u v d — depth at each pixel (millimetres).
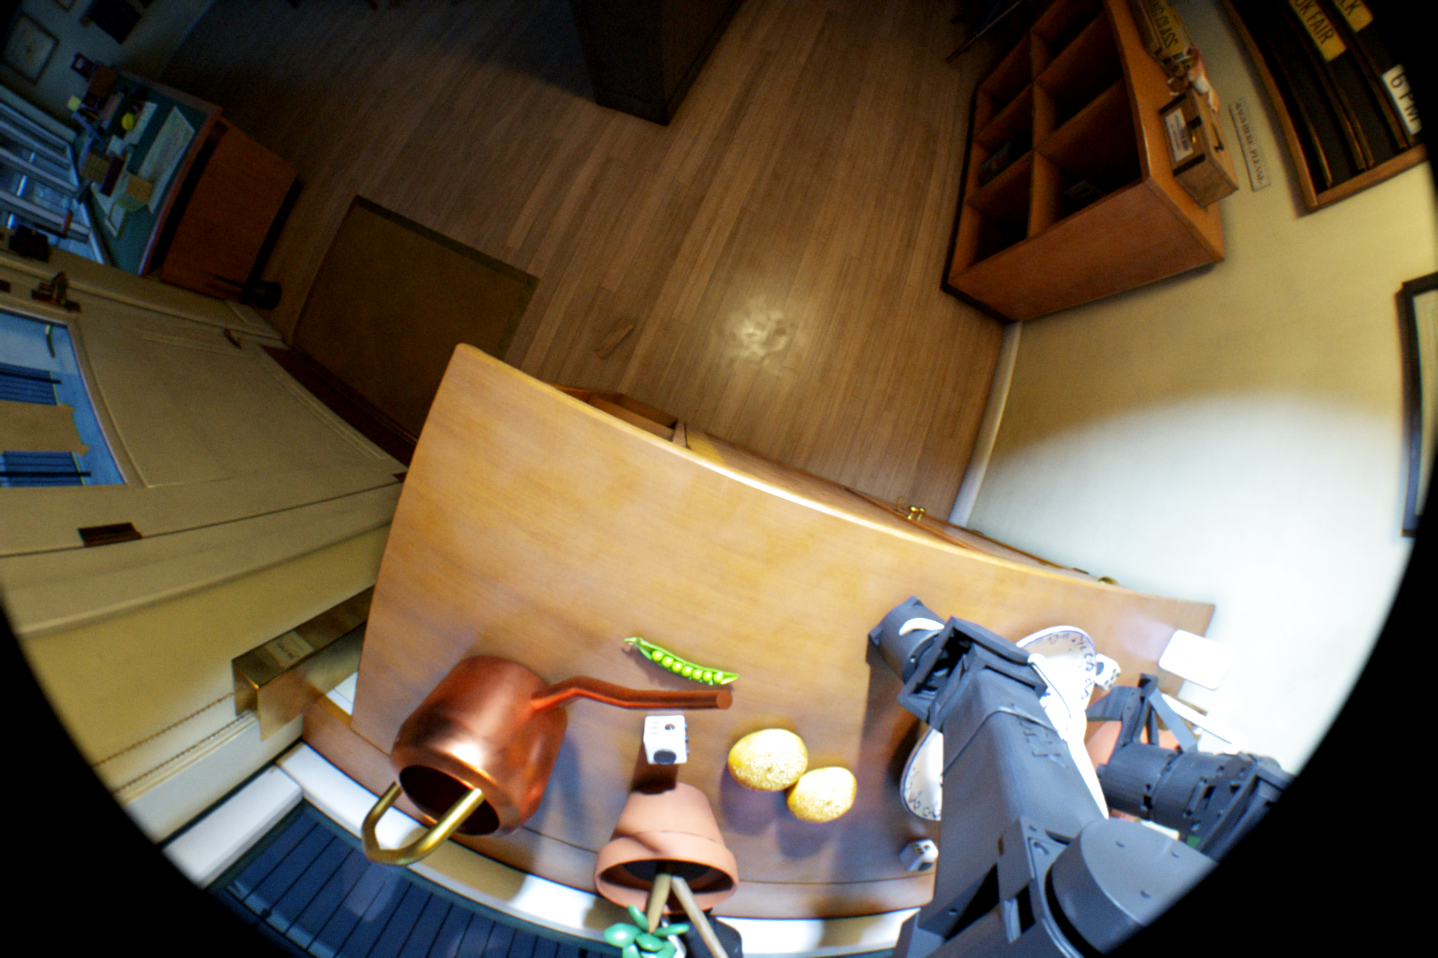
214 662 181
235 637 236
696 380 1325
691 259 1393
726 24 1547
